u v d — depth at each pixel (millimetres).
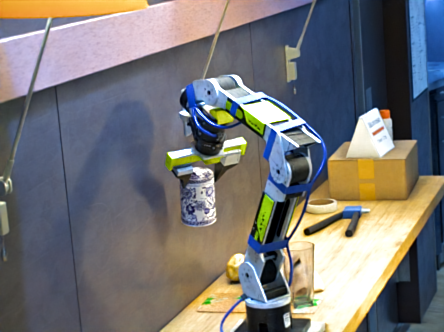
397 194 3572
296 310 2625
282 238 2382
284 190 2264
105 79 2326
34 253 2048
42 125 2080
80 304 2214
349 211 3394
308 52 3751
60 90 2145
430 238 5883
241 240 3107
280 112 2320
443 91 6299
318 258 3027
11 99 1944
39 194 2067
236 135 3076
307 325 2442
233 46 3060
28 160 2031
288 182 2252
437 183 3759
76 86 2206
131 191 2440
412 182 3694
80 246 2216
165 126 2618
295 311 2619
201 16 2788
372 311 5095
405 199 3569
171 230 2645
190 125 2518
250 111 2302
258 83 3258
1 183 1879
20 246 2002
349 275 2861
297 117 2296
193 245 2774
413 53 5465
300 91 3659
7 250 1961
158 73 2582
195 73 2797
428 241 5827
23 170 2014
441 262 6412
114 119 2364
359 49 4876
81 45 2188
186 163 2482
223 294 2782
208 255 2870
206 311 2668
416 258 5525
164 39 2570
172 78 2659
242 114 2318
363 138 3592
